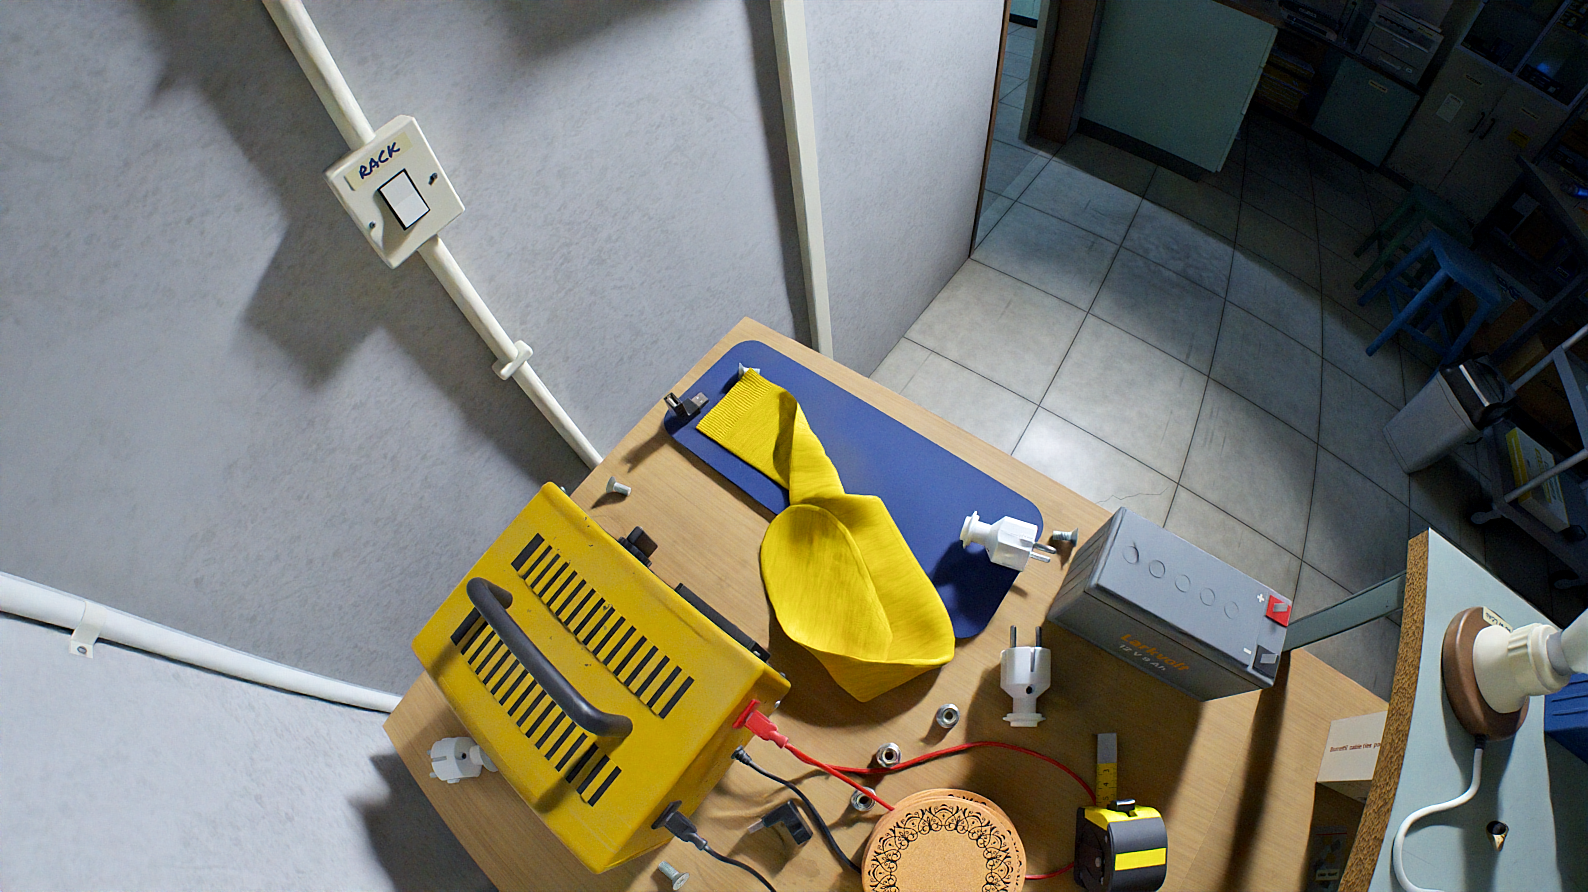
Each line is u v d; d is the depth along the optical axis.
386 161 0.252
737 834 0.308
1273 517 1.053
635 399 0.654
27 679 0.099
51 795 0.082
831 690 0.360
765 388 0.491
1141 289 1.460
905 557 0.402
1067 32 1.539
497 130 0.335
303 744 0.281
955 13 0.775
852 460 0.451
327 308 0.284
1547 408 0.851
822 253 0.820
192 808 0.147
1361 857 0.170
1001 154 1.879
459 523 0.490
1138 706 0.333
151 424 0.187
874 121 0.770
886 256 1.067
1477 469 1.032
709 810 0.318
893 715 0.348
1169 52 1.472
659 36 0.402
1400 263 1.188
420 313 0.358
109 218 0.128
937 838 0.281
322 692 0.344
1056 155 1.879
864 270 1.016
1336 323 1.375
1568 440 0.819
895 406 0.483
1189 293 1.449
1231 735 0.309
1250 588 0.281
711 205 0.591
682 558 0.419
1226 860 0.329
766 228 0.701
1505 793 0.150
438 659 0.260
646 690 0.252
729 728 0.264
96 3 0.081
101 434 0.157
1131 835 0.239
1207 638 0.269
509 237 0.398
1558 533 0.738
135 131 0.122
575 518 0.306
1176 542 0.303
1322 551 0.991
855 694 0.345
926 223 1.153
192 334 0.198
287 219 0.229
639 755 0.235
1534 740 0.159
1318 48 1.999
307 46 0.174
